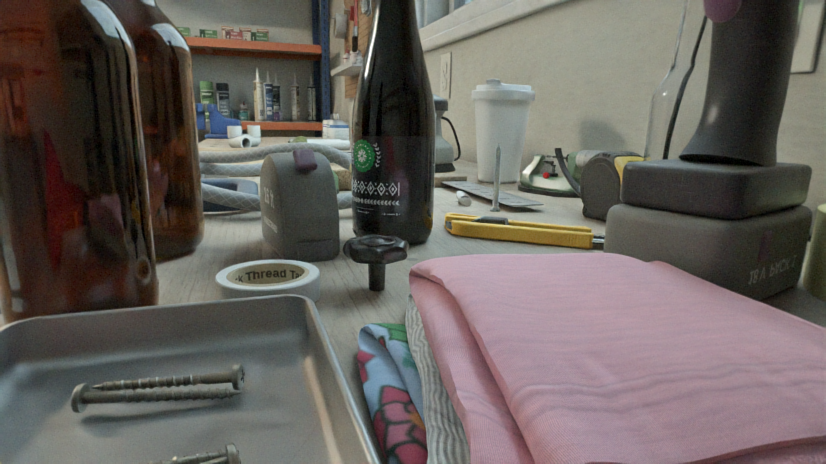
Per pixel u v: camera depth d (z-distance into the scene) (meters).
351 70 2.175
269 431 0.157
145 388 0.176
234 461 0.132
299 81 3.315
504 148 0.762
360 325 0.245
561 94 0.848
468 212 0.541
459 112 1.271
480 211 0.548
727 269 0.252
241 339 0.216
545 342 0.144
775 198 0.273
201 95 2.879
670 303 0.181
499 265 0.220
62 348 0.196
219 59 3.155
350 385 0.191
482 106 0.759
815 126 0.469
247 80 3.226
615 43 0.718
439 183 0.723
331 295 0.285
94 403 0.163
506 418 0.122
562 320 0.162
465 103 1.233
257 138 1.496
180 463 0.136
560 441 0.102
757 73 0.279
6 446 0.149
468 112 1.218
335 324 0.245
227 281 0.262
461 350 0.145
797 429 0.114
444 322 0.161
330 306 0.268
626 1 0.694
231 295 0.253
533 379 0.123
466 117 1.231
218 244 0.389
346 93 2.659
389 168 0.373
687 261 0.262
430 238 0.422
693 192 0.263
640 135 0.679
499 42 1.050
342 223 0.474
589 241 0.396
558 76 0.854
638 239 0.282
